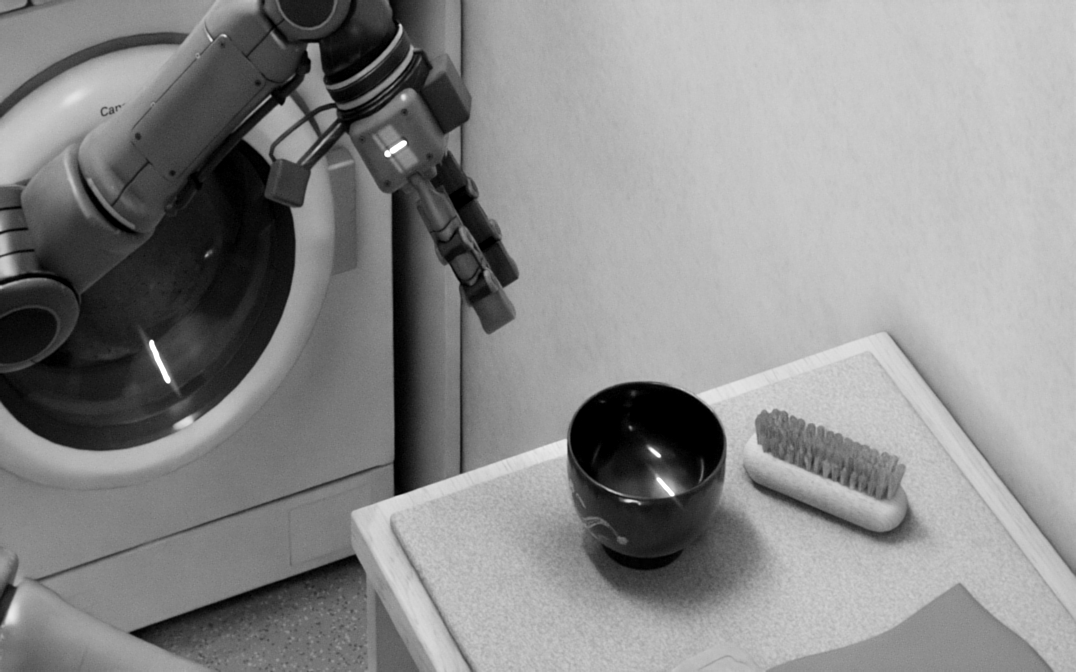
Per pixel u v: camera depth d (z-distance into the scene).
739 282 2.709
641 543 2.201
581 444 2.259
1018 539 2.296
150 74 3.060
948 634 2.204
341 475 3.482
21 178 3.040
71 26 3.039
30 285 2.167
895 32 2.353
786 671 2.173
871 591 2.236
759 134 2.609
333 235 3.258
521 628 2.201
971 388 2.362
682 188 2.778
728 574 2.245
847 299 2.523
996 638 2.201
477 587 2.230
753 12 2.570
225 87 2.119
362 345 3.404
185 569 3.449
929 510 2.298
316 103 3.217
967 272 2.329
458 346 3.412
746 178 2.651
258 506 3.456
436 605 2.225
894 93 2.375
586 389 3.098
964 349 2.359
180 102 2.129
